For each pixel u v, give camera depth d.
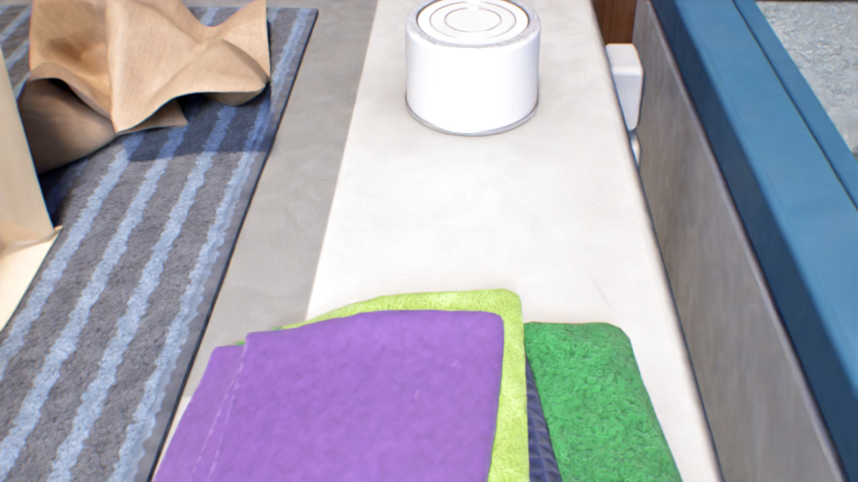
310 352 0.319
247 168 0.474
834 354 0.404
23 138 0.395
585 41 0.611
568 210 0.449
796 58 0.855
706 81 0.628
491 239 0.430
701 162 0.638
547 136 0.508
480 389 0.287
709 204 0.615
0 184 0.387
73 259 0.412
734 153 0.559
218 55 0.486
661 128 0.771
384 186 0.468
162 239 0.423
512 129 0.515
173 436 0.324
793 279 0.456
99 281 0.399
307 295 0.397
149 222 0.435
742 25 0.681
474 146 0.500
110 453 0.321
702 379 0.628
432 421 0.280
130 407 0.339
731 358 0.560
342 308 0.342
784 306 0.468
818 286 0.434
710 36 0.666
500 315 0.324
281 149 0.499
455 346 0.306
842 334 0.406
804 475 0.437
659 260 0.430
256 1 0.609
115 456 0.320
